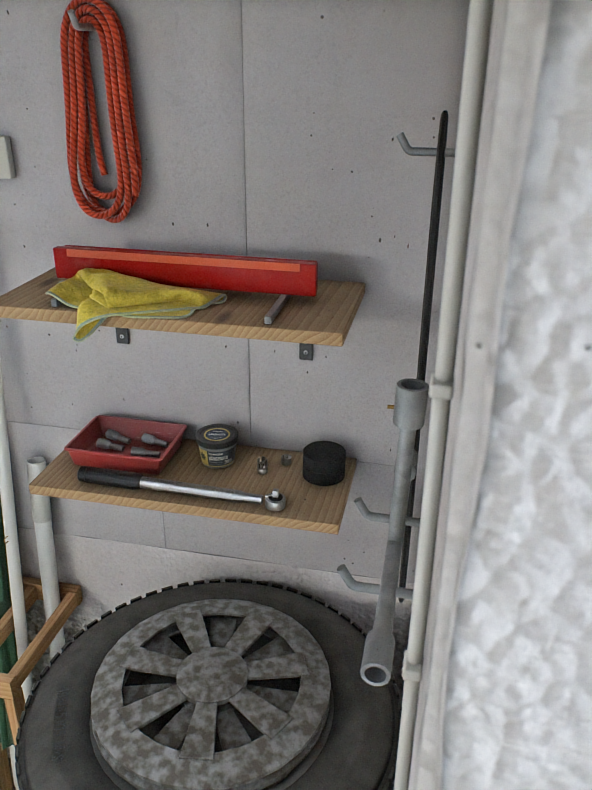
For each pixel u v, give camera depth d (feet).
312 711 3.826
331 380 4.306
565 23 0.664
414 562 4.739
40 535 5.088
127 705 3.827
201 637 4.270
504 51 0.696
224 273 3.678
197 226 4.076
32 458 4.980
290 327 3.349
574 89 0.683
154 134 3.910
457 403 1.446
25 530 5.338
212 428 4.421
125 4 3.664
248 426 4.559
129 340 4.476
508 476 0.861
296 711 3.811
